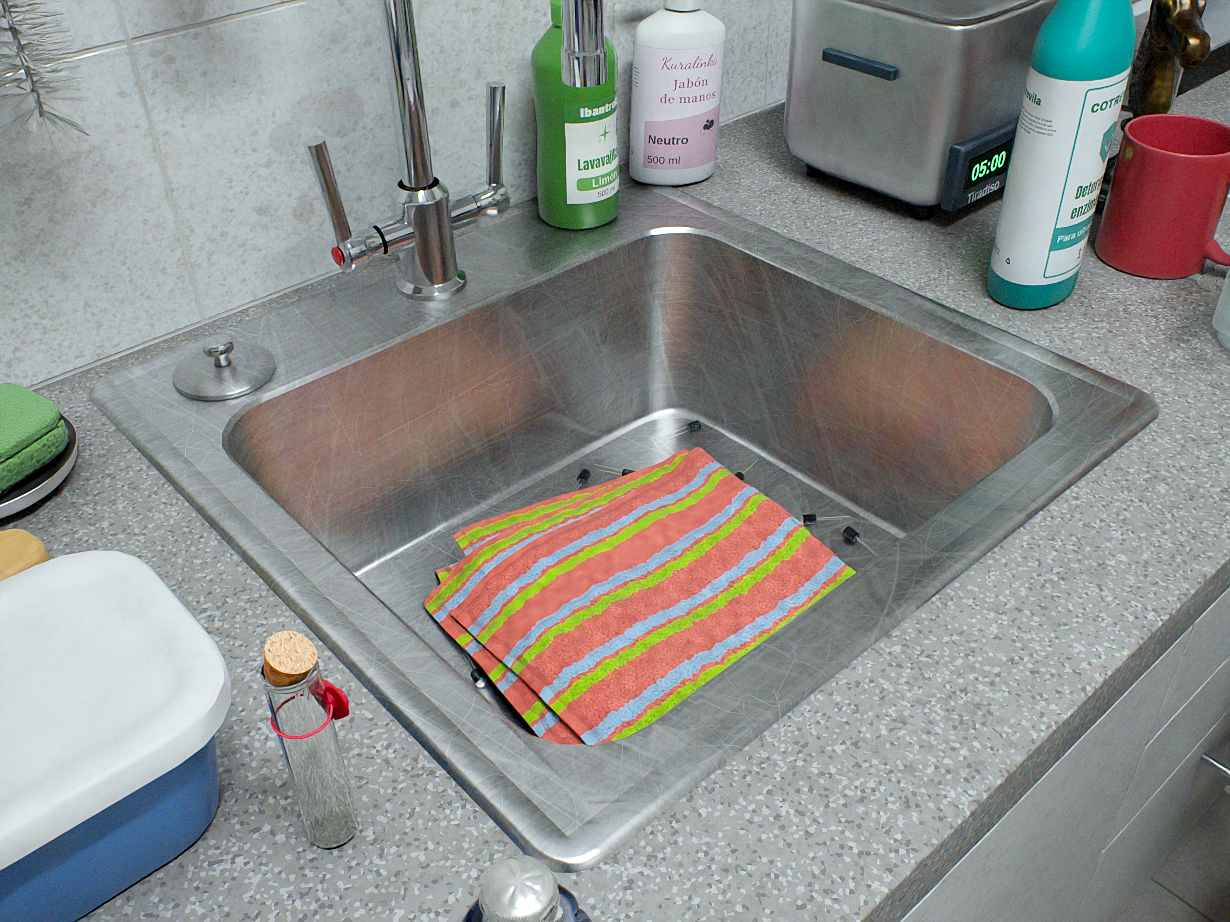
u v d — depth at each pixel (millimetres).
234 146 801
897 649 577
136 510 676
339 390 802
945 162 901
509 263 905
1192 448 702
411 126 795
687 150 994
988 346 794
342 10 810
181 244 808
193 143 781
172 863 489
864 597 603
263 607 610
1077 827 886
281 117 815
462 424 891
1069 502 664
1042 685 556
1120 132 1093
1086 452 694
